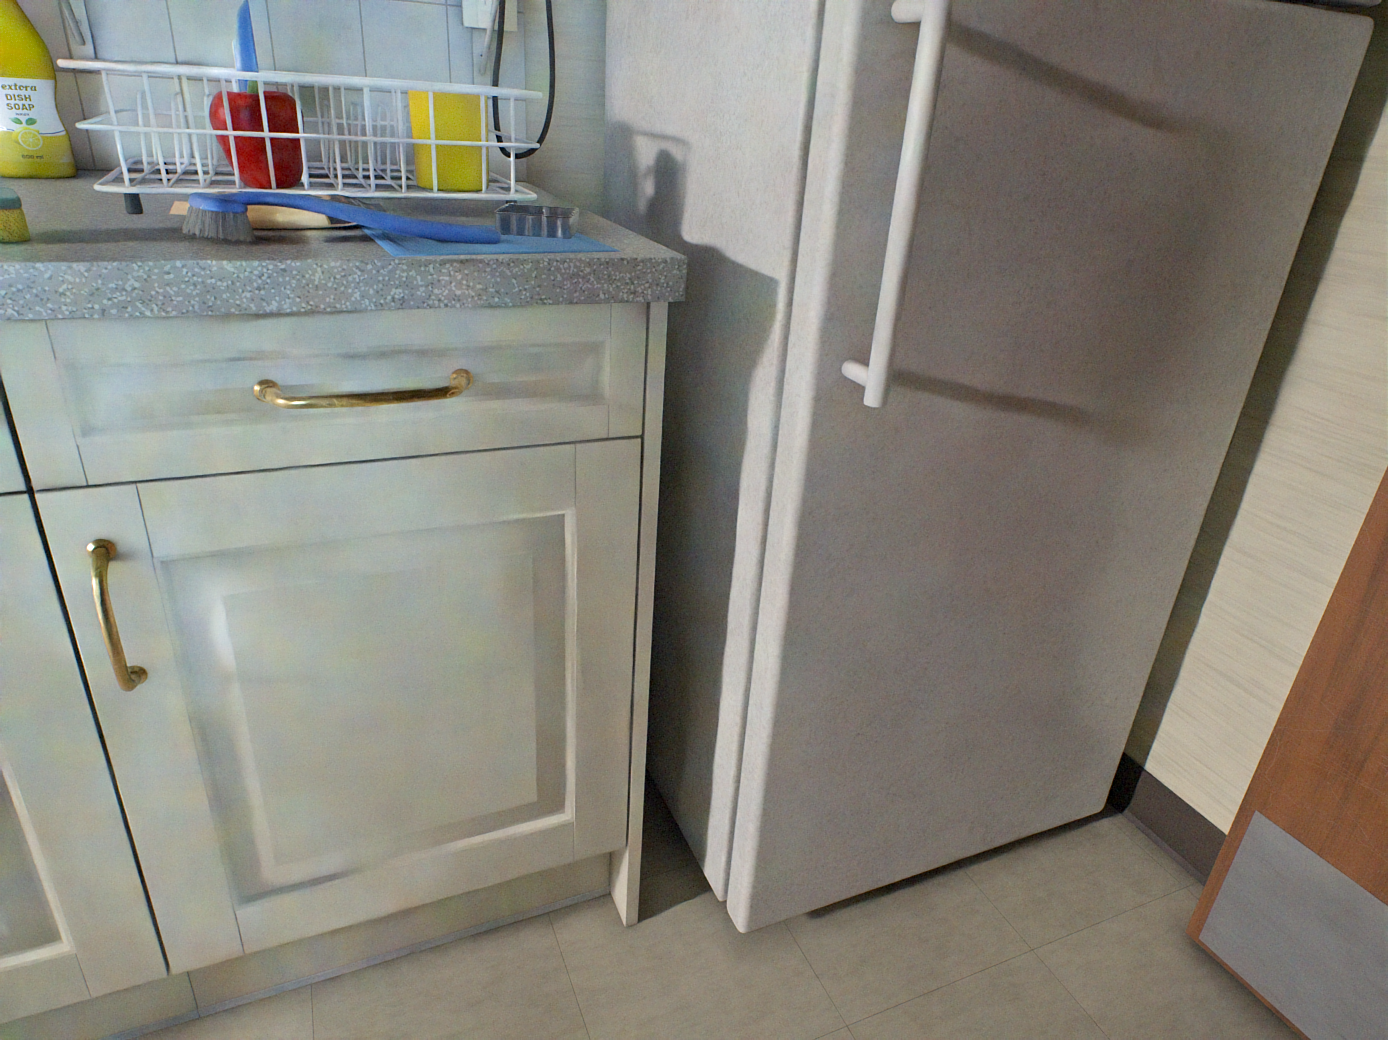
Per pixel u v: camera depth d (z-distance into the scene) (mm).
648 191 1141
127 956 915
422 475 825
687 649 1212
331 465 789
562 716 1025
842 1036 1095
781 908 1175
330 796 934
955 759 1193
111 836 851
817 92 762
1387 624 967
